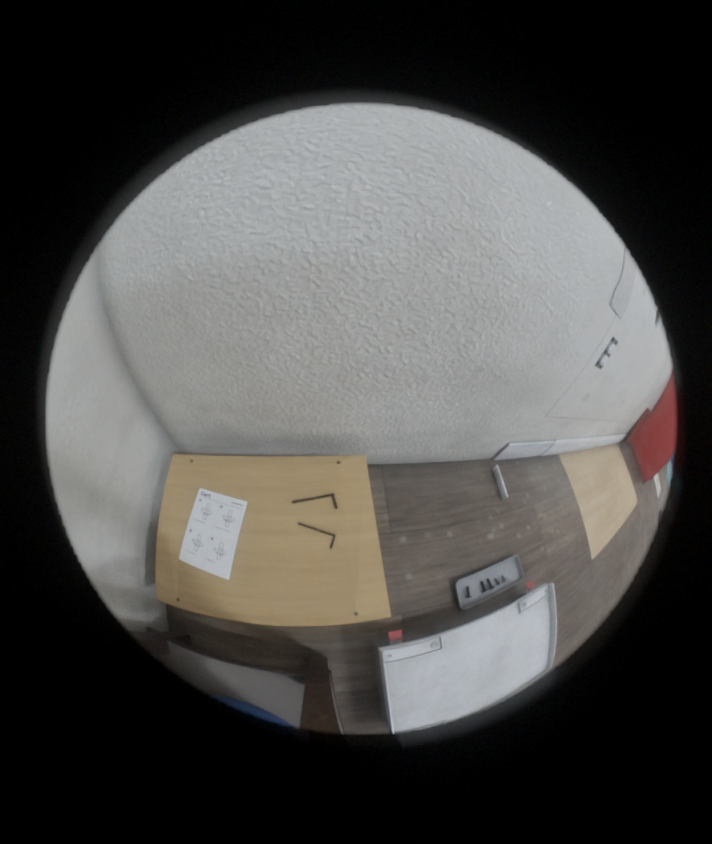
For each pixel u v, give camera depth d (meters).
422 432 0.472
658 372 0.351
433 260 0.210
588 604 0.287
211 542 0.292
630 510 0.533
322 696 0.119
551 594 0.285
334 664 0.260
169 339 0.238
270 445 0.459
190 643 0.202
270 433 0.427
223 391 0.330
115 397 0.225
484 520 0.498
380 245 0.196
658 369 0.335
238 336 0.261
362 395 0.371
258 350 0.283
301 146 0.095
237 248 0.175
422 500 0.517
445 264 0.213
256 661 0.231
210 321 0.235
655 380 0.397
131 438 0.271
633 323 0.224
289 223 0.166
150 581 0.230
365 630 0.319
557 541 0.462
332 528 0.352
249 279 0.207
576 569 0.392
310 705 0.092
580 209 0.095
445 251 0.201
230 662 0.167
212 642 0.229
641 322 0.209
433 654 0.236
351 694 0.209
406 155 0.111
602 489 0.604
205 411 0.359
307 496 0.380
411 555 0.431
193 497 0.331
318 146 0.099
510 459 0.634
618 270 0.144
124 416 0.252
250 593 0.258
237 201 0.132
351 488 0.403
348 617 0.262
